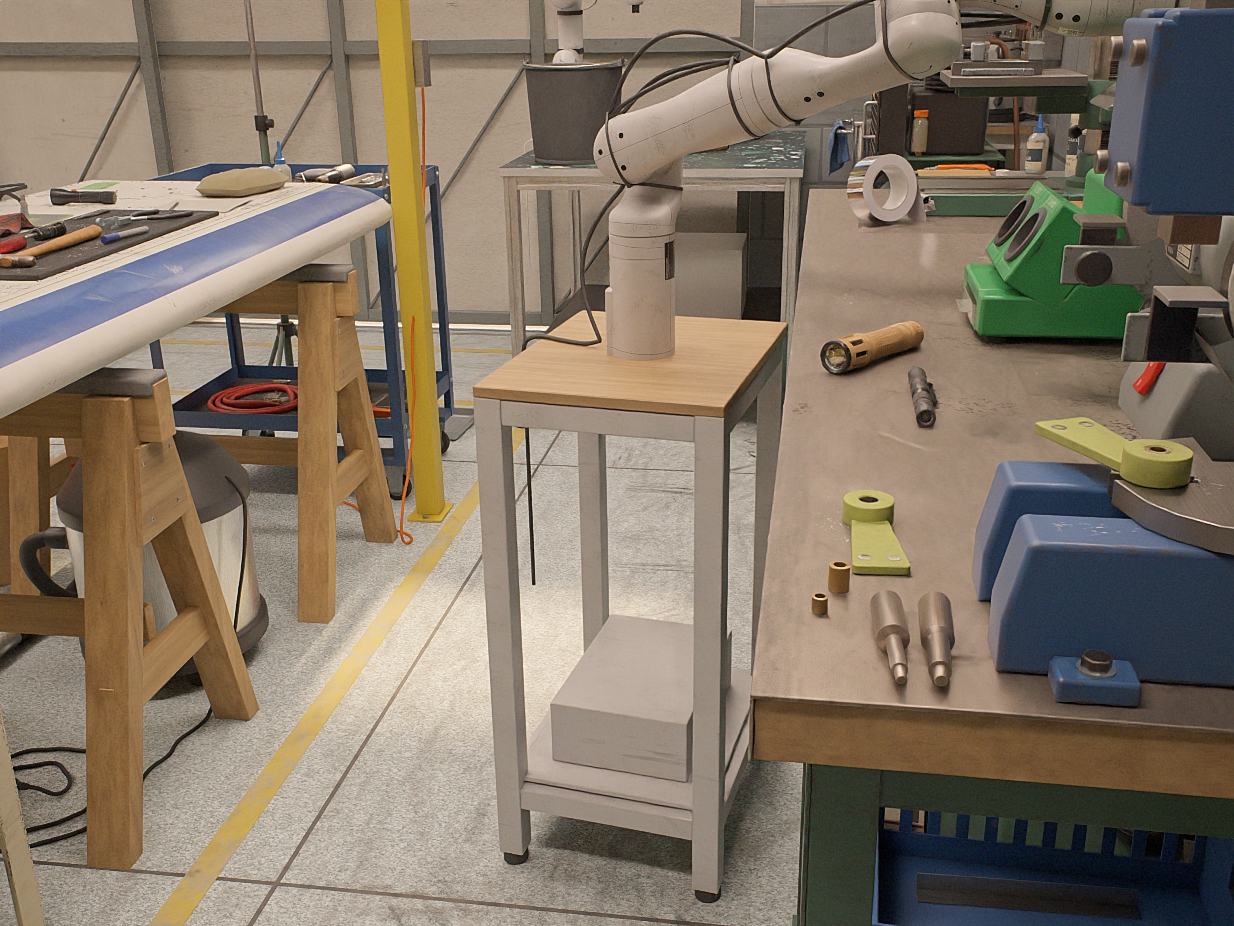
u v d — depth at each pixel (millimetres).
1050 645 637
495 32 4584
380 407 3352
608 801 1812
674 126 1573
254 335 4961
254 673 2451
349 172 3336
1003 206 1960
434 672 2442
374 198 2867
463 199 4822
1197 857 1535
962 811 674
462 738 2222
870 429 1016
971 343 1260
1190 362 855
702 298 4079
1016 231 1298
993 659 658
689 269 4052
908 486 897
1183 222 603
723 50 4442
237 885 1864
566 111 3516
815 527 830
